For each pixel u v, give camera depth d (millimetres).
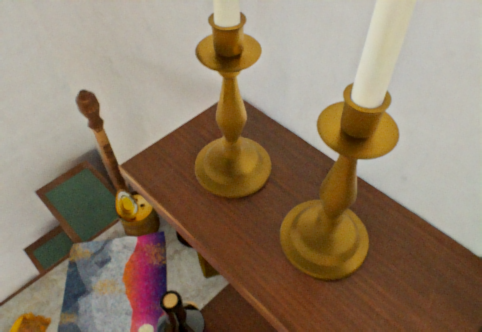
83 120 1395
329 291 389
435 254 413
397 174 434
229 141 442
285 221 431
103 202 1299
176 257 890
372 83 251
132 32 720
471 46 302
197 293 836
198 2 524
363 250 407
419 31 326
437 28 314
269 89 517
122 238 917
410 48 340
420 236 427
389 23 220
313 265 396
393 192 455
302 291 389
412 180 423
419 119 373
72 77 1194
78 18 880
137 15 670
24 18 1069
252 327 792
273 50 469
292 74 468
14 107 1187
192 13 548
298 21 415
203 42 367
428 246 419
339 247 394
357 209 449
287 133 527
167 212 450
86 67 1037
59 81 1246
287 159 498
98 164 1566
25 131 1257
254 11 456
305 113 491
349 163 316
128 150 1193
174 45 635
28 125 1253
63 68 1212
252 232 432
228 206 454
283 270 404
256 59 350
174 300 527
